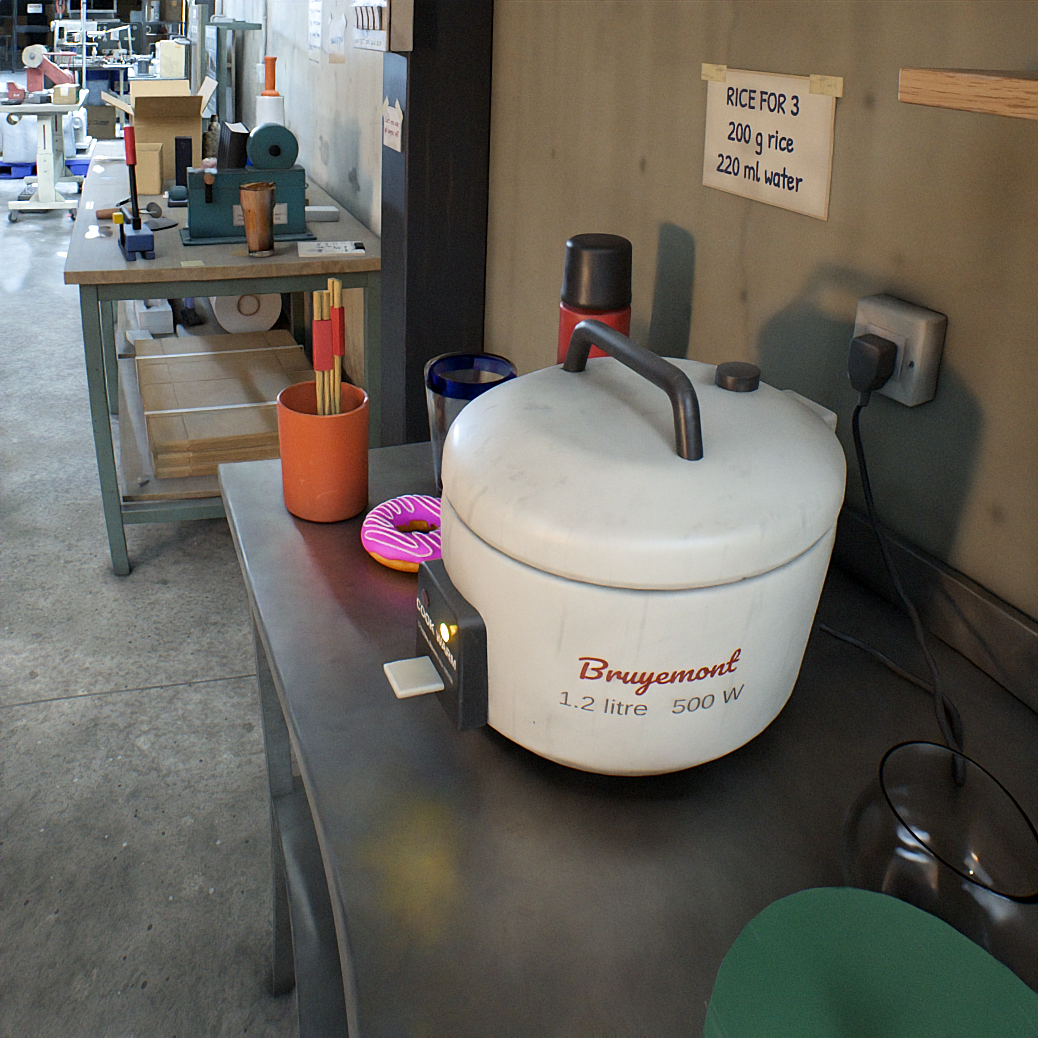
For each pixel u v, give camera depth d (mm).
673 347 1014
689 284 987
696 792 461
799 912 259
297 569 724
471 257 1536
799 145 813
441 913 388
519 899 395
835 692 541
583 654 439
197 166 2852
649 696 433
